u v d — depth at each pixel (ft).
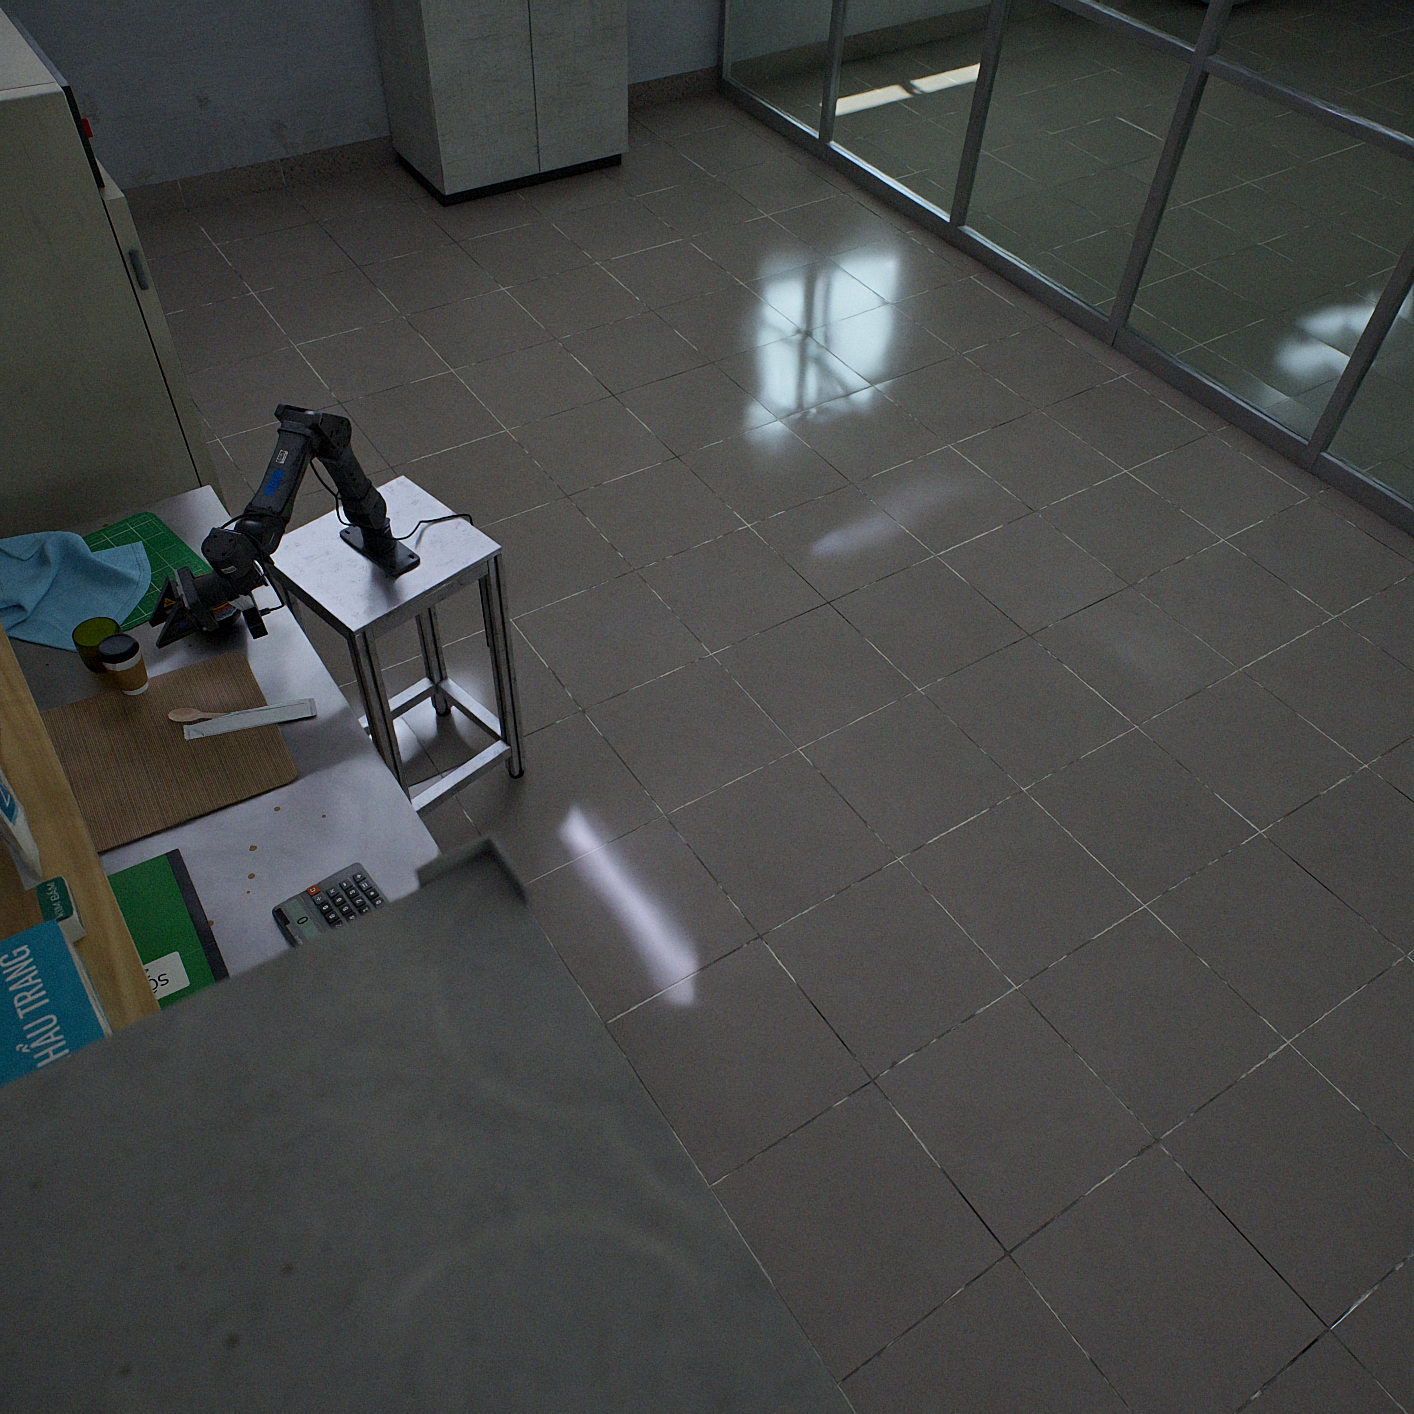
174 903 6.139
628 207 17.454
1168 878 9.969
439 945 1.821
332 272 15.905
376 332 14.997
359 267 16.019
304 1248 1.528
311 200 17.181
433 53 15.658
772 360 14.941
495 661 9.385
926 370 14.921
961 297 16.123
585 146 17.654
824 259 16.671
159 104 15.904
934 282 16.361
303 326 15.014
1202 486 13.545
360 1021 1.734
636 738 10.754
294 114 16.873
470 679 11.156
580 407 14.117
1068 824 10.300
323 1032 1.721
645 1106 1.666
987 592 12.235
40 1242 1.524
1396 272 12.148
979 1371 7.467
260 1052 1.698
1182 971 9.390
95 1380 1.426
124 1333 1.459
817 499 13.140
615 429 13.855
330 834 6.520
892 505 13.119
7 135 7.527
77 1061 1.681
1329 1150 8.493
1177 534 12.964
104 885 4.407
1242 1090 8.758
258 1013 1.737
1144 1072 8.817
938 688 11.311
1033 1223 8.067
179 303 15.235
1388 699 11.437
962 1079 8.720
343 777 6.782
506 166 17.172
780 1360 1.463
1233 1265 7.949
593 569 12.238
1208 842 10.233
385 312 15.314
